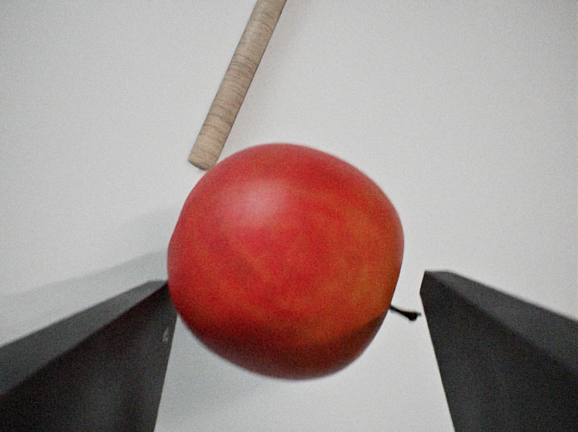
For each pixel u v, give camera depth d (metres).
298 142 0.300
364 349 0.096
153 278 0.284
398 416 0.284
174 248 0.100
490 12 0.321
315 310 0.087
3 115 0.289
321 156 0.103
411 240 0.298
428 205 0.301
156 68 0.300
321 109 0.304
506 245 0.302
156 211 0.289
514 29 0.321
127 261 0.284
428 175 0.304
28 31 0.297
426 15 0.318
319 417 0.280
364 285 0.090
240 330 0.090
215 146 0.280
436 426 0.285
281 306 0.086
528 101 0.315
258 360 0.094
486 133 0.310
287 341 0.089
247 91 0.295
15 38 0.296
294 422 0.279
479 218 0.303
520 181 0.308
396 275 0.097
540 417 0.060
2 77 0.292
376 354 0.287
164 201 0.290
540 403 0.060
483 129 0.310
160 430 0.273
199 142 0.279
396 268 0.096
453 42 0.317
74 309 0.278
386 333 0.289
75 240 0.283
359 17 0.314
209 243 0.092
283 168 0.096
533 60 0.319
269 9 0.292
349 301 0.089
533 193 0.307
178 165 0.293
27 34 0.297
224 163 0.105
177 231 0.101
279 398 0.280
